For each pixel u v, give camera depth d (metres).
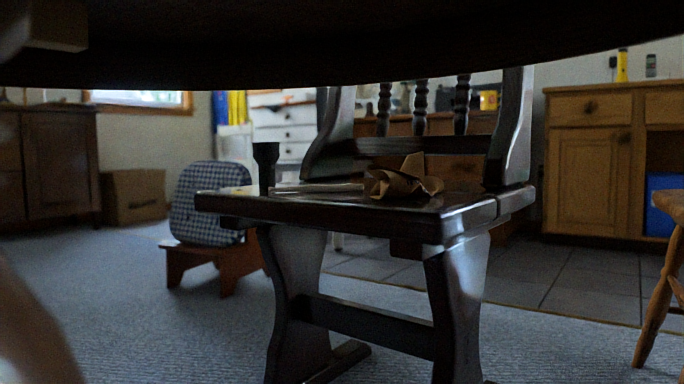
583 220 2.197
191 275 1.906
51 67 0.597
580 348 1.143
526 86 0.793
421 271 1.922
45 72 0.593
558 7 0.454
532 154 2.684
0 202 2.507
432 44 0.583
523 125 0.786
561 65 2.539
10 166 2.544
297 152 3.239
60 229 3.074
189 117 4.158
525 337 1.225
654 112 1.966
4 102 2.632
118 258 2.217
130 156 3.682
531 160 2.691
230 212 0.731
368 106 2.679
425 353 0.743
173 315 1.438
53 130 2.743
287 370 0.903
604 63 2.407
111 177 3.191
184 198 1.728
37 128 2.663
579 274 1.811
